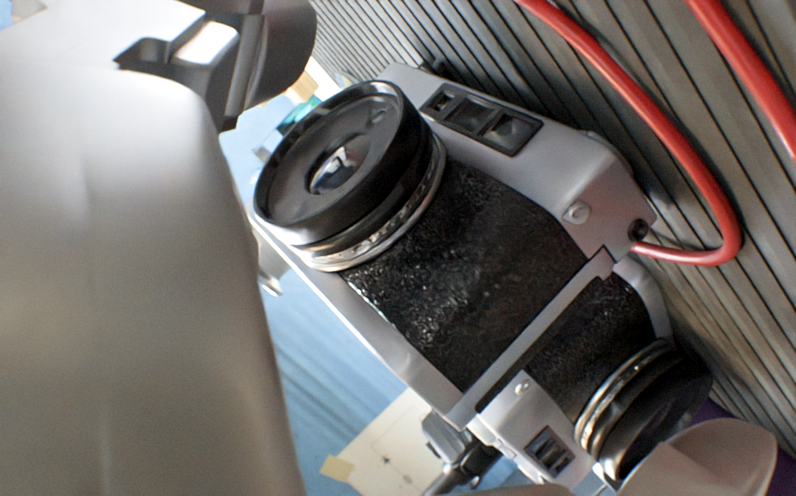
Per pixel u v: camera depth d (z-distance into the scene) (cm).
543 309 19.4
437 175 21.2
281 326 86.3
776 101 12.4
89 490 5.5
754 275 19.7
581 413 28.9
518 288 18.8
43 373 5.8
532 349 19.6
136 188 7.4
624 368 28.4
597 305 26.2
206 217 7.6
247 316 7.1
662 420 30.6
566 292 19.5
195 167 8.1
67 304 6.2
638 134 18.3
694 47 13.5
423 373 18.5
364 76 37.8
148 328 6.4
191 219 7.5
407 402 95.5
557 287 19.3
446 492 52.5
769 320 21.2
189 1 13.5
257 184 22.8
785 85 12.3
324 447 93.4
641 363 28.4
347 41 34.6
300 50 17.0
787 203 15.3
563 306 19.6
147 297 6.6
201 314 6.7
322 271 22.0
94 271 6.5
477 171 20.6
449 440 53.0
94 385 5.9
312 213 20.1
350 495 97.1
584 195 18.7
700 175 16.5
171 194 7.6
